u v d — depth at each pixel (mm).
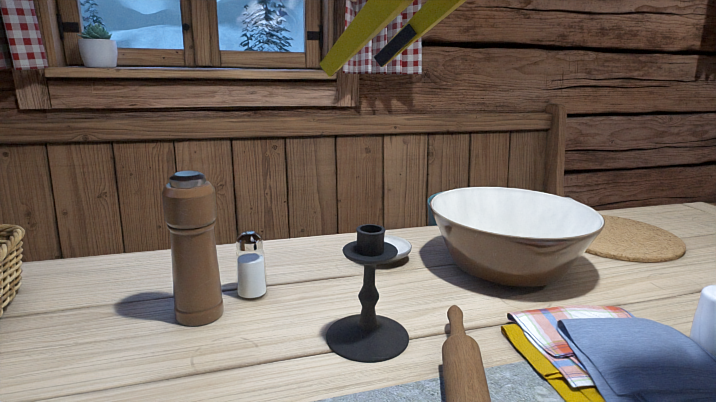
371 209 1426
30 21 1026
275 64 1347
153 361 482
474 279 678
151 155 1218
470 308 599
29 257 1177
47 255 1189
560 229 735
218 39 1284
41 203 1164
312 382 456
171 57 1263
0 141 1099
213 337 525
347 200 1399
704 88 1759
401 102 1422
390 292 635
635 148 1755
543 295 636
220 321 557
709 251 799
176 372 466
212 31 1274
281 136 1294
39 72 1115
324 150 1350
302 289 637
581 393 444
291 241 801
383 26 233
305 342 520
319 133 1318
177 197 498
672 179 1853
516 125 1500
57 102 1144
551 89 1575
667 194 1868
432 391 445
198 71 1182
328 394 440
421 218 1482
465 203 785
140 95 1193
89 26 1126
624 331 500
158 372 465
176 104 1223
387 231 858
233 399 431
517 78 1520
